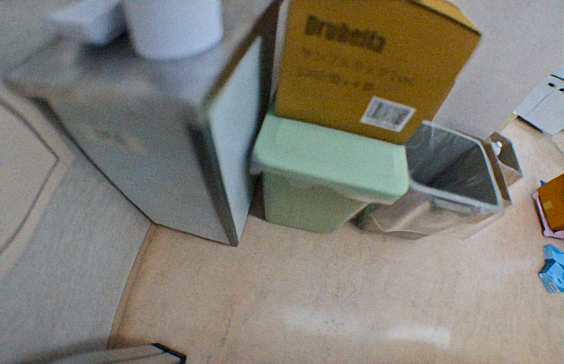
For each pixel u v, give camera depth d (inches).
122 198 24.45
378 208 30.89
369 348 28.52
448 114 41.06
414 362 27.35
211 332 27.65
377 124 20.52
